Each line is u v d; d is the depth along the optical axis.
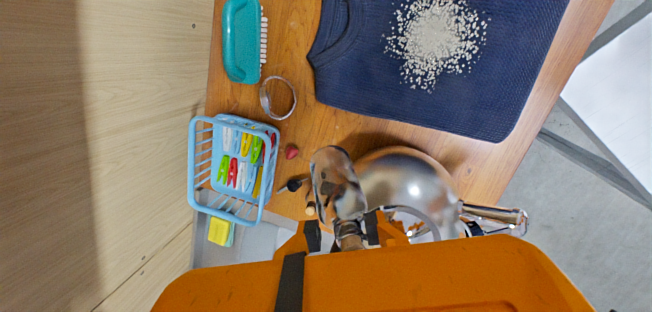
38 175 0.297
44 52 0.268
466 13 0.358
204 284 0.145
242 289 0.137
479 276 0.120
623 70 0.443
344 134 0.504
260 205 0.495
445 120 0.408
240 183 0.586
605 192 1.269
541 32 0.346
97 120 0.343
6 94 0.250
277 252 0.169
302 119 0.513
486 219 0.361
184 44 0.447
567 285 0.105
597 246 1.355
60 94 0.294
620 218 1.290
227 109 0.542
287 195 0.576
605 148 0.495
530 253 0.123
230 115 0.526
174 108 0.472
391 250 0.143
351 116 0.491
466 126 0.403
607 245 1.342
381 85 0.425
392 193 0.371
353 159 0.516
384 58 0.413
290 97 0.505
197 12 0.453
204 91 0.539
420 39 0.375
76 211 0.354
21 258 0.307
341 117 0.495
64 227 0.345
